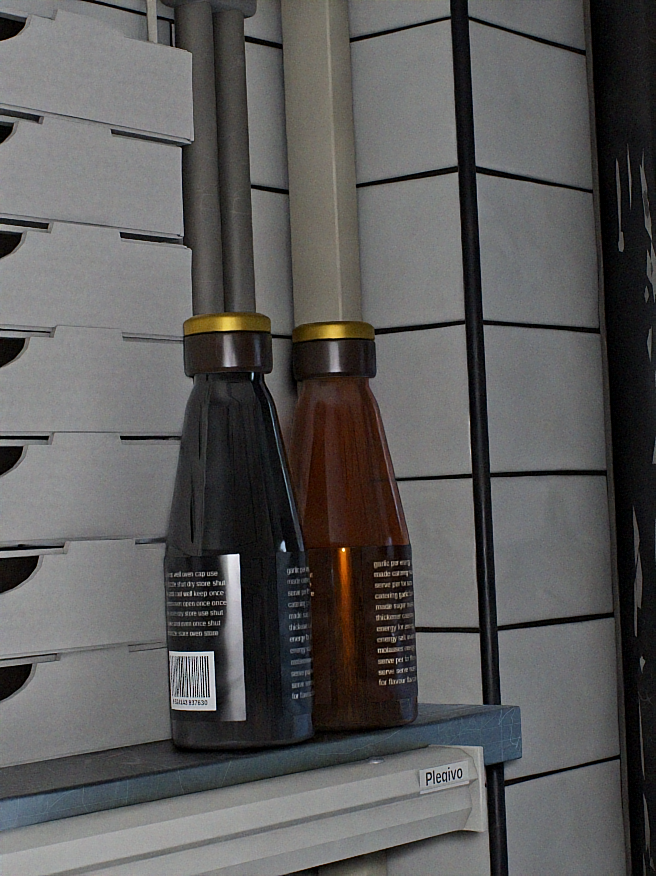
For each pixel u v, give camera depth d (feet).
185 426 3.257
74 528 3.063
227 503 3.039
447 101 4.534
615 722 4.862
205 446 3.062
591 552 4.820
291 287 4.716
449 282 4.530
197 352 3.077
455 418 4.518
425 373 4.568
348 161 4.661
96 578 3.062
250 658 3.021
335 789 2.981
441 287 4.542
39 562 2.979
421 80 4.578
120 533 3.139
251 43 4.664
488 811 4.446
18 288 2.980
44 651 2.986
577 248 4.849
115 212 3.156
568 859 4.663
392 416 4.624
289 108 4.700
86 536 3.083
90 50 3.106
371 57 4.664
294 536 3.086
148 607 3.151
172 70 3.250
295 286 4.686
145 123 3.202
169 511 3.225
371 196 4.663
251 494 3.048
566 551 4.733
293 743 3.093
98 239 3.105
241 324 3.067
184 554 3.047
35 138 3.024
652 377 4.837
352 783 3.015
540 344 4.696
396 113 4.622
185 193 4.380
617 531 4.893
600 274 4.944
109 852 2.603
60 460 3.041
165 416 3.220
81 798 2.702
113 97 3.145
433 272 4.556
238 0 4.473
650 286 4.842
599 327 4.925
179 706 3.045
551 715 4.639
